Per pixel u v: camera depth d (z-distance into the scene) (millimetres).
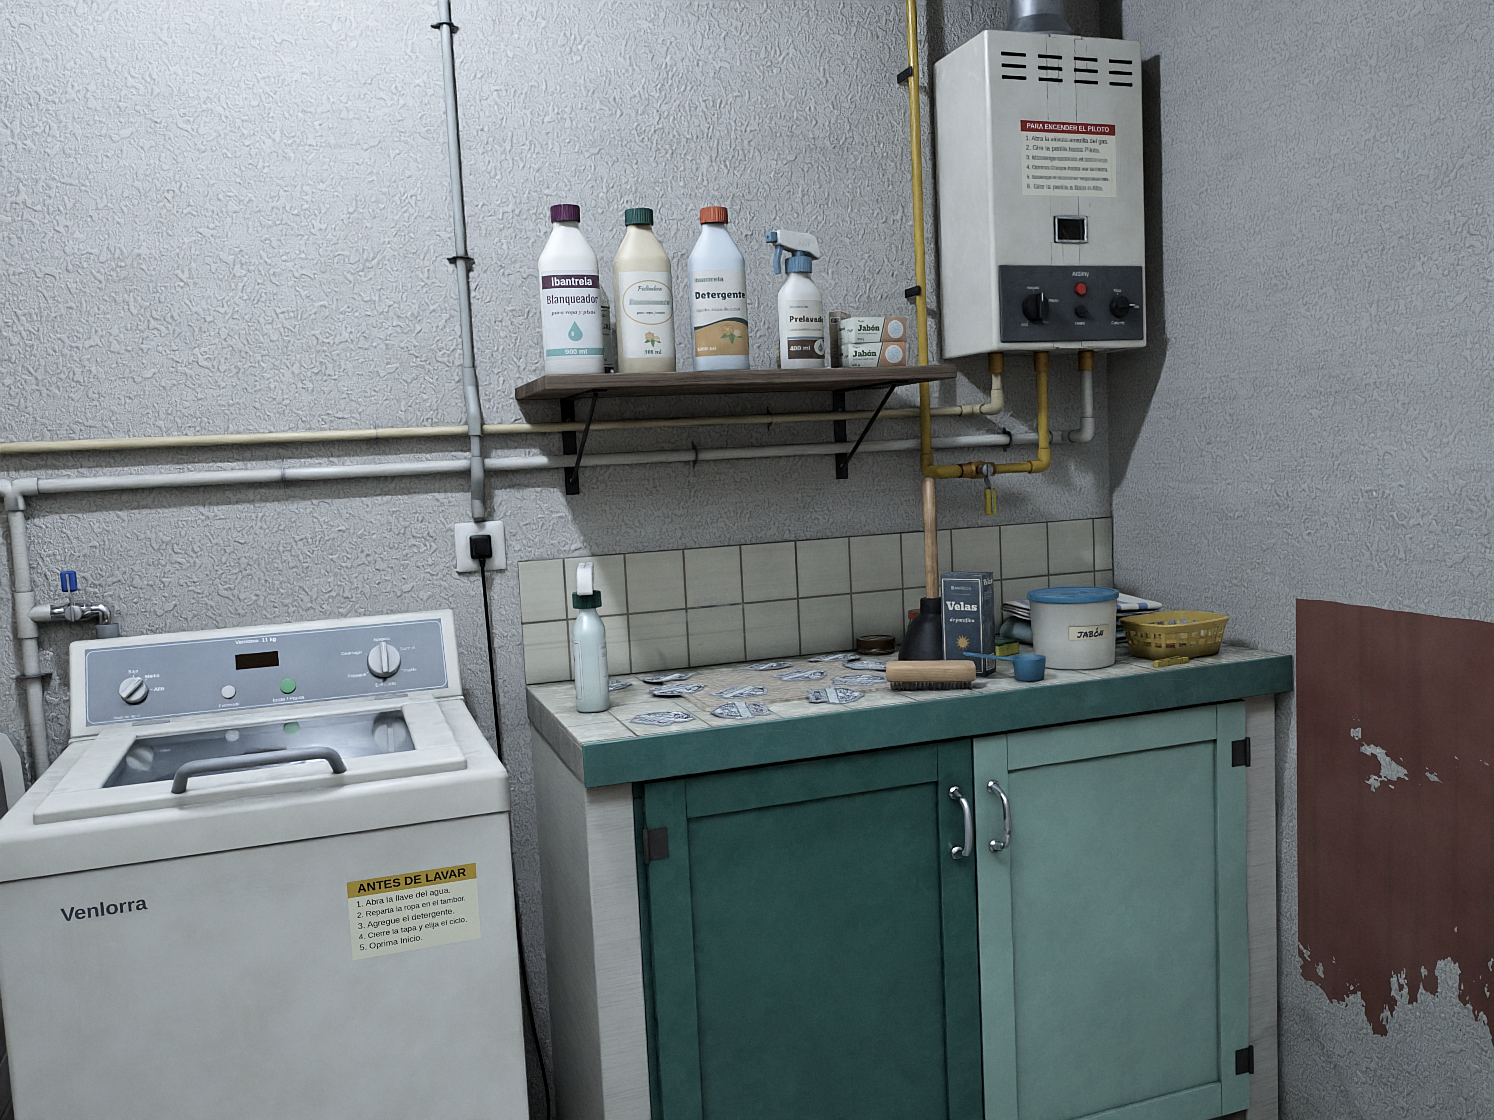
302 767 1468
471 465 2041
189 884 1373
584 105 2106
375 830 1438
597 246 2130
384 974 1452
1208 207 2181
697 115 2173
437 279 2045
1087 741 1959
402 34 1999
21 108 1828
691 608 2222
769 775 1779
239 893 1392
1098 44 2201
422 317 2041
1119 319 2252
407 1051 1468
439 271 2045
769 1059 1820
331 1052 1438
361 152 1991
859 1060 1871
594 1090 1813
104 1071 1358
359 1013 1446
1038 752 1930
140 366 1906
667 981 1749
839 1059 1859
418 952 1464
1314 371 1979
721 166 2195
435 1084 1482
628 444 2174
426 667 1948
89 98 1857
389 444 2038
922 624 2131
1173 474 2325
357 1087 1451
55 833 1322
